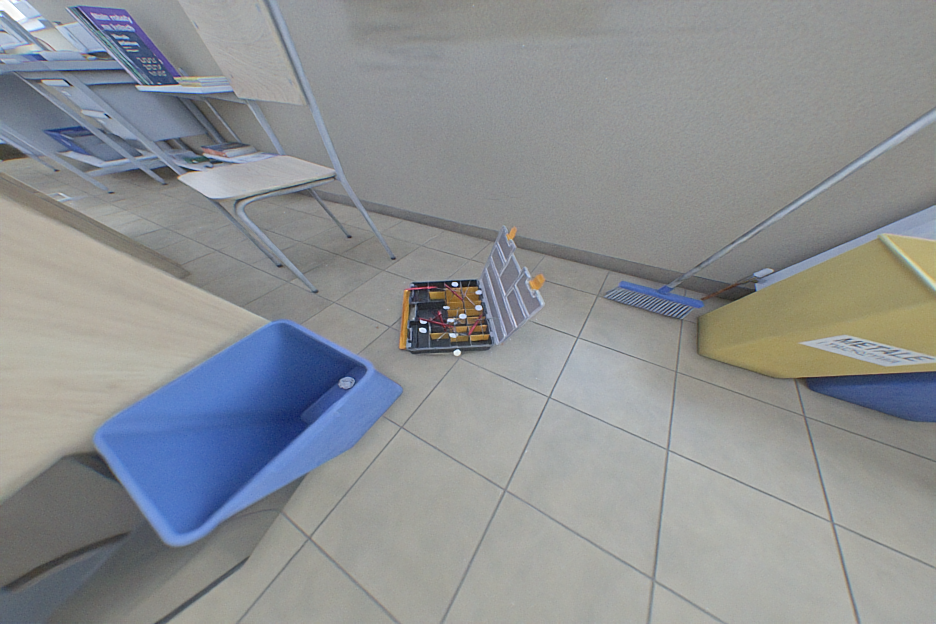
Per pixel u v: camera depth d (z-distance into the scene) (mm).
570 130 640
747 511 457
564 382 646
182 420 352
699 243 741
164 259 921
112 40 902
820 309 469
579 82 553
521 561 416
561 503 470
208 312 339
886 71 384
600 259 959
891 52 370
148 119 1215
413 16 584
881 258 428
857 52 381
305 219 1356
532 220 951
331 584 401
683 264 824
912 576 397
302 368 505
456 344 736
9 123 1670
